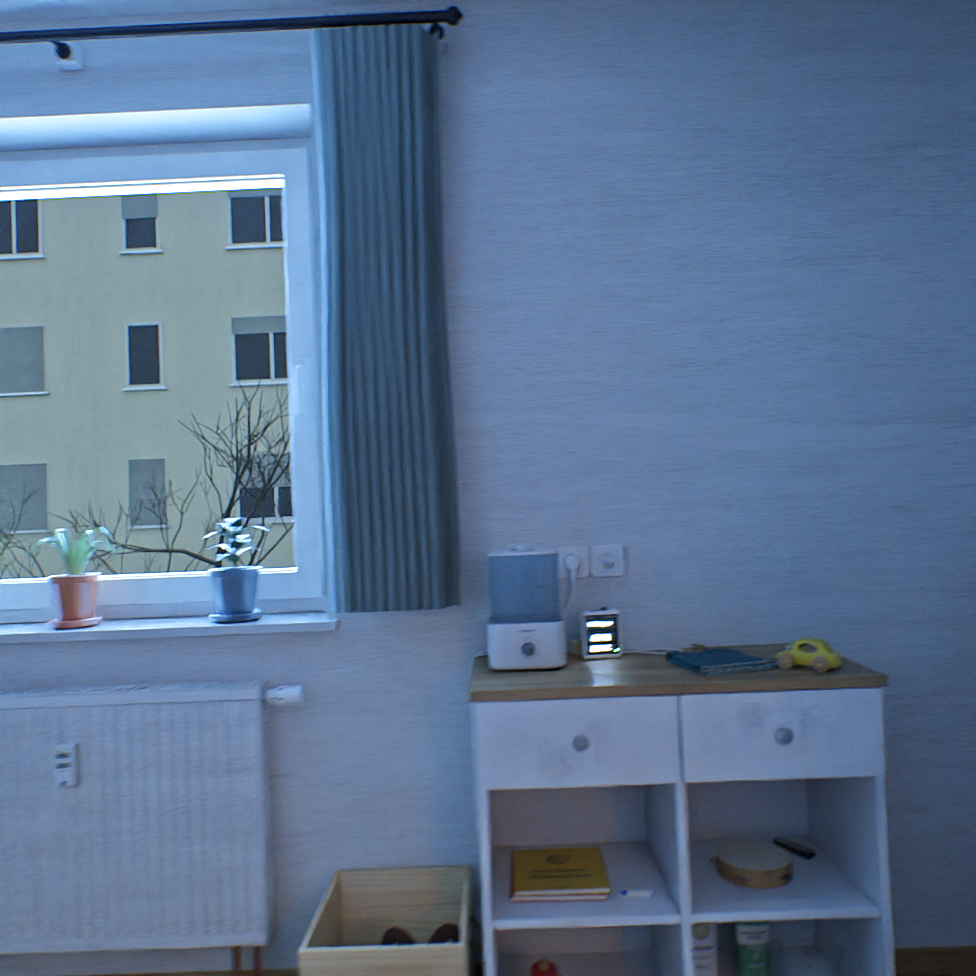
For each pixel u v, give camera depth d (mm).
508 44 2004
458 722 1952
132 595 2120
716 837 1922
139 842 1865
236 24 1894
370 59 1873
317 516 2120
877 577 1948
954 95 1983
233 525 2001
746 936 1784
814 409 1963
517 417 1974
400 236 1859
